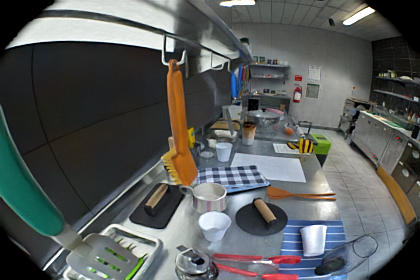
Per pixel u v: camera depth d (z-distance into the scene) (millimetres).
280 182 608
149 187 583
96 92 354
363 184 1633
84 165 354
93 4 99
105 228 345
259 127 1100
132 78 462
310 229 327
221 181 590
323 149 1868
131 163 531
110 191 445
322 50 2809
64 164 299
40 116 231
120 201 452
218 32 312
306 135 2134
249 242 361
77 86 298
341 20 1700
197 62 750
